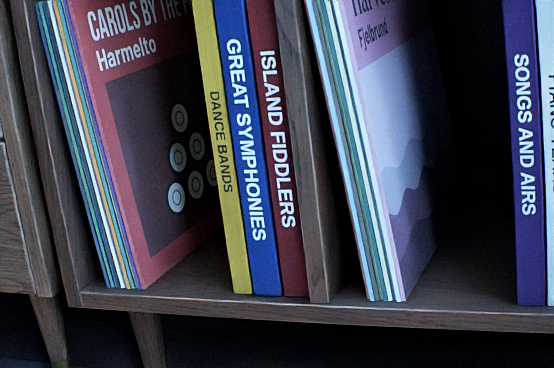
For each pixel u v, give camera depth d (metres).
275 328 1.131
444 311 0.795
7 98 0.903
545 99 0.715
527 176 0.740
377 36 0.834
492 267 0.875
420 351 1.020
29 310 1.286
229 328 1.148
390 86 0.854
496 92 1.098
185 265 0.990
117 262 0.938
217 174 0.856
